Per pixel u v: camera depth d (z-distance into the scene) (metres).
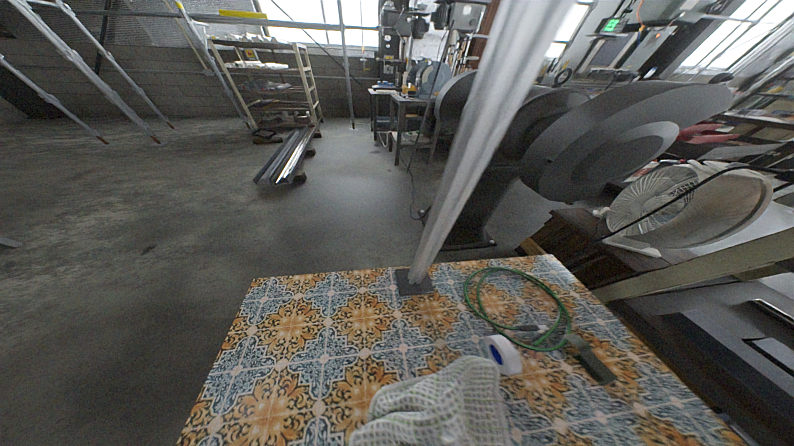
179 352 0.767
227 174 1.934
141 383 0.691
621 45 2.934
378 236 1.323
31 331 0.805
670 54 3.891
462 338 0.288
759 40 4.041
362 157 2.412
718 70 4.436
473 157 0.131
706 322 0.455
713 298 0.554
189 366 0.734
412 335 0.289
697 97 0.360
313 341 0.278
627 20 2.426
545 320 0.314
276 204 1.568
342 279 0.359
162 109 3.605
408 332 0.292
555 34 0.079
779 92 4.795
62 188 1.633
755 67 4.452
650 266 0.684
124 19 2.690
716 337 0.429
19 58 2.856
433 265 0.392
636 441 0.214
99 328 0.823
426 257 0.262
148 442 0.587
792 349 0.456
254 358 0.260
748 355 0.404
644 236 0.651
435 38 3.291
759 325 0.498
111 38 2.815
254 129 3.175
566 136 0.420
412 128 2.551
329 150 2.558
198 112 3.721
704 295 0.561
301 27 2.399
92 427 0.606
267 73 3.377
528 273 0.385
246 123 3.087
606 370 0.251
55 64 2.954
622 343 0.291
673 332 0.476
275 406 0.225
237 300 0.939
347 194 1.727
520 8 0.073
